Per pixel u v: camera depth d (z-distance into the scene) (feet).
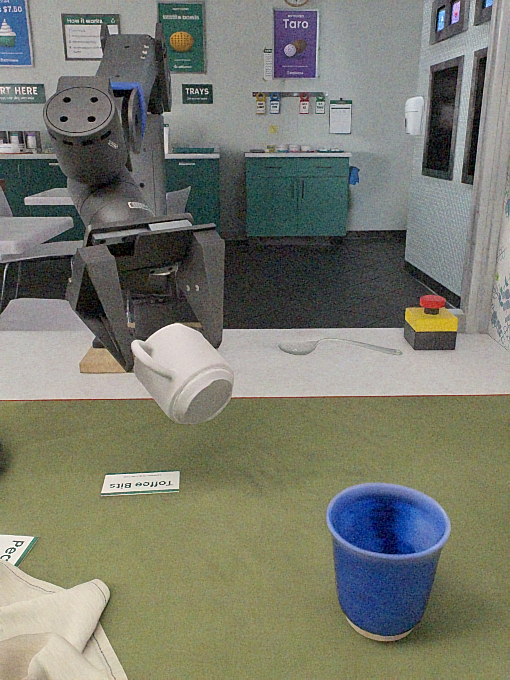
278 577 1.563
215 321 1.820
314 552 1.657
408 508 1.453
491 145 3.165
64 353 3.181
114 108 1.656
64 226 7.200
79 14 18.646
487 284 3.401
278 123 20.035
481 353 3.178
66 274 15.922
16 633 1.348
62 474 2.039
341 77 19.703
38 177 18.316
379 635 1.358
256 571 1.584
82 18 18.704
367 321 11.882
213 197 18.803
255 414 2.477
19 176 18.139
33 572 1.581
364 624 1.338
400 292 14.083
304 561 1.622
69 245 11.460
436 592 1.511
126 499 1.899
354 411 2.504
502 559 1.629
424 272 14.730
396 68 19.714
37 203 9.971
